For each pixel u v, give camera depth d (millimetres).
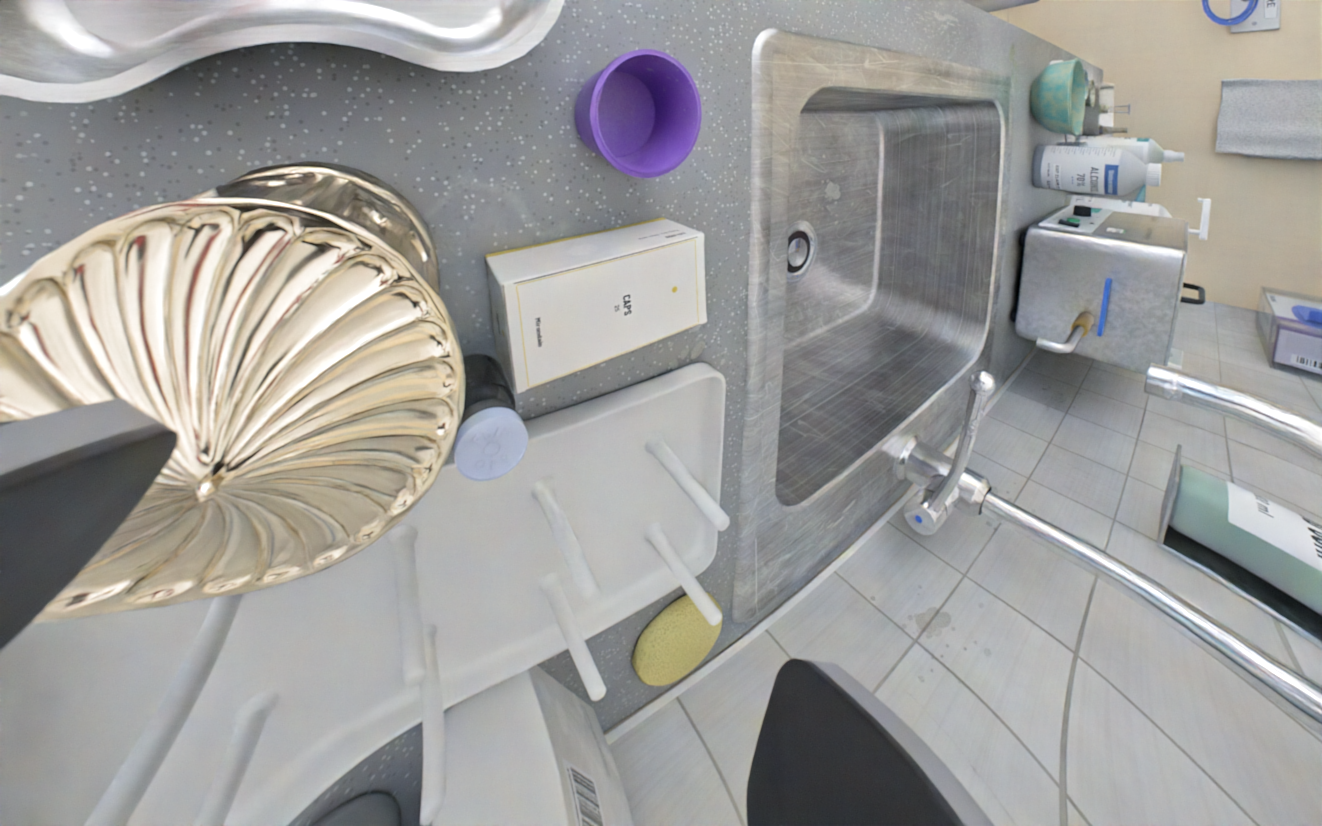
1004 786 204
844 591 345
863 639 297
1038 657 259
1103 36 1053
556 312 168
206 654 105
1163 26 928
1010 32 554
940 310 612
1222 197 827
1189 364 608
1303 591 269
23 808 105
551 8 166
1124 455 450
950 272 602
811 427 429
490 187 190
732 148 269
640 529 238
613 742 231
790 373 524
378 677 156
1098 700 235
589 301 175
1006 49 546
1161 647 258
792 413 452
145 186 122
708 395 260
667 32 238
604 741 204
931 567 357
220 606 117
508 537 193
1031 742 219
